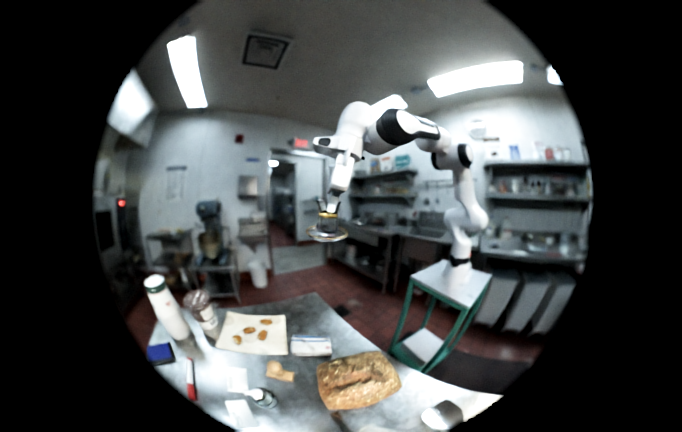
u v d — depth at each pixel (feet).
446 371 1.098
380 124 0.947
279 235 15.598
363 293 5.720
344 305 4.885
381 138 1.038
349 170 0.872
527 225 2.174
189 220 4.146
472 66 1.791
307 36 2.007
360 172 8.903
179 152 3.522
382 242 5.856
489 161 3.078
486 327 1.789
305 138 7.717
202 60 1.318
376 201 8.936
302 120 7.324
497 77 1.478
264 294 4.995
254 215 6.275
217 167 4.997
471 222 1.579
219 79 2.610
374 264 7.186
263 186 6.510
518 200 2.591
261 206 6.199
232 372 0.292
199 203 3.423
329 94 5.097
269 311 1.226
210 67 1.823
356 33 1.964
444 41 1.424
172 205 3.496
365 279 7.001
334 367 0.503
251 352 0.589
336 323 1.178
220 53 1.505
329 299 5.273
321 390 0.330
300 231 12.488
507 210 3.034
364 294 5.637
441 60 2.229
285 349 0.742
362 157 1.196
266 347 0.707
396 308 4.445
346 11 1.181
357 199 9.637
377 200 8.868
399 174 7.423
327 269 8.193
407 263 7.002
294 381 0.423
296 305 1.432
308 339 0.869
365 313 4.353
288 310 1.314
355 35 2.043
